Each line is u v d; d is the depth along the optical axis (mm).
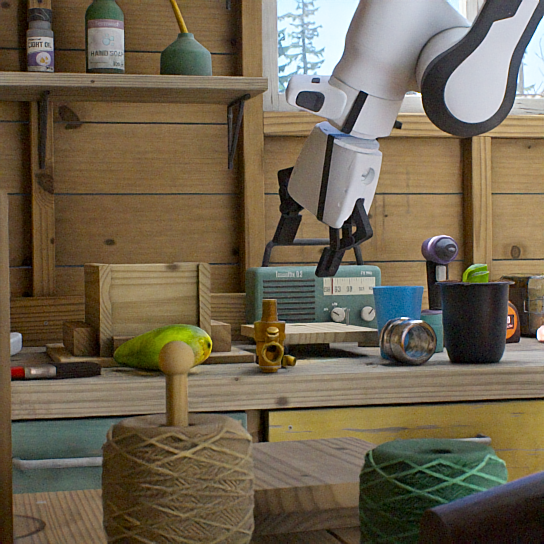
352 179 1474
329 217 1502
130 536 667
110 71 1981
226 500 671
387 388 1592
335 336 1794
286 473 844
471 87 1345
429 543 595
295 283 2070
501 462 699
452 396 1613
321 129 1483
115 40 1985
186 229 2200
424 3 1403
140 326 1731
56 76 1900
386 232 2286
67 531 842
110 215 2169
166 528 661
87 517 885
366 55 1421
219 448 667
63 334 1907
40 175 2096
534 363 1678
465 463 681
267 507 791
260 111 2182
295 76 1494
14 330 2071
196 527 663
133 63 2173
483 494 585
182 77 1945
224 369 1646
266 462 889
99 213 2165
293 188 1540
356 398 1583
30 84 1892
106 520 685
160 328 1600
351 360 1758
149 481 661
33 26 1969
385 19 1403
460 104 1352
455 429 1627
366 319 2089
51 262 2103
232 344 2077
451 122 1369
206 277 1743
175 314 1742
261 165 2184
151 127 2183
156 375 1577
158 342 1573
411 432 1613
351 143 1473
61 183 2149
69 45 2147
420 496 675
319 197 1505
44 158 2084
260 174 2184
